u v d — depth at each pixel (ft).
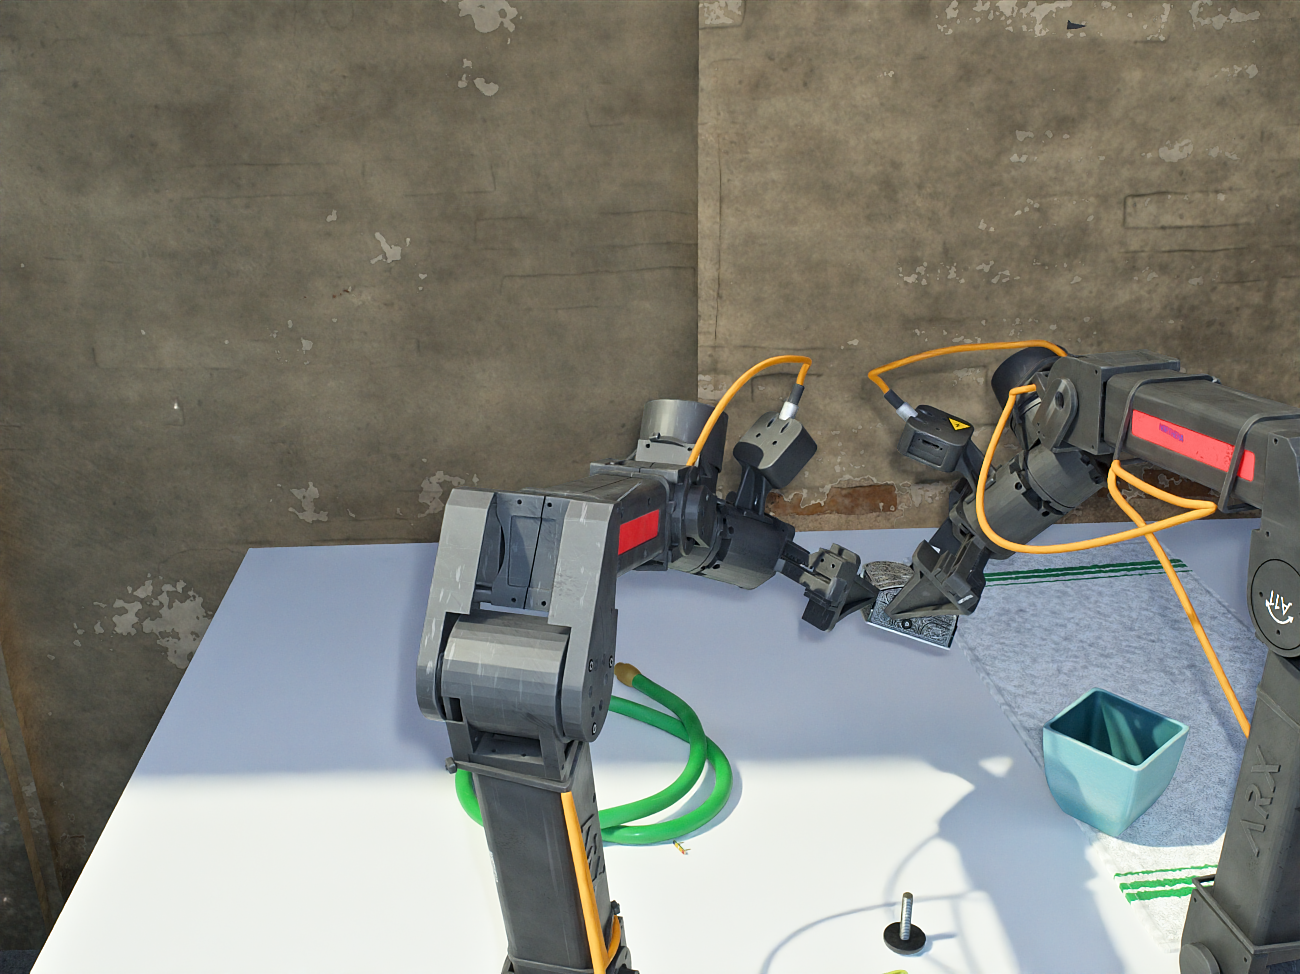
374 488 5.992
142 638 6.280
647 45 5.262
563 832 2.308
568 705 2.103
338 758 4.115
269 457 5.921
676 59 5.282
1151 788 3.618
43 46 5.223
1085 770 3.617
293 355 5.735
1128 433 2.857
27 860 6.488
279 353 5.730
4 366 5.727
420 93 5.316
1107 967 3.272
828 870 3.611
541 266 5.602
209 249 5.558
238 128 5.353
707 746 4.063
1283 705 2.457
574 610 2.127
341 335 5.704
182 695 4.455
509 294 5.647
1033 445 3.262
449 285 5.626
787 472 3.241
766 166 5.233
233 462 5.927
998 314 5.475
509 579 2.250
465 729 2.180
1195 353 5.573
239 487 5.976
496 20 5.208
